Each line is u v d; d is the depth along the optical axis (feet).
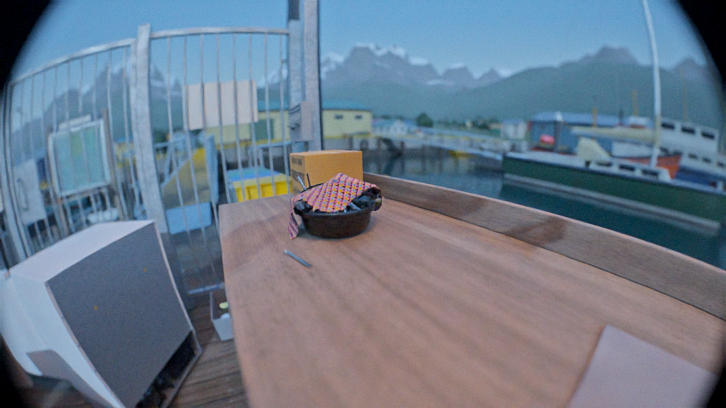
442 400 0.643
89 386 1.751
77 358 1.535
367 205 2.178
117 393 1.817
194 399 2.942
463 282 1.278
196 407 2.814
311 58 4.153
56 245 2.068
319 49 8.217
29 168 2.349
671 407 0.307
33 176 2.459
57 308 1.319
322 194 1.929
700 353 0.401
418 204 2.707
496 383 0.670
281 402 0.646
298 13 7.255
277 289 1.270
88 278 1.798
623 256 1.082
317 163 2.720
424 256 1.597
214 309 4.740
